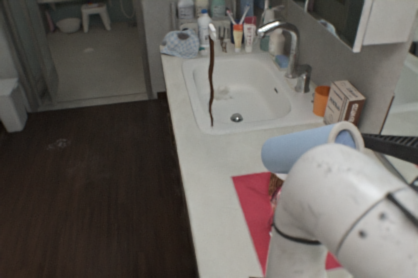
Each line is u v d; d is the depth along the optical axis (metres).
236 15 2.411
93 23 4.056
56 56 3.386
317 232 0.273
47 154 2.234
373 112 1.007
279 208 0.320
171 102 1.267
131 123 2.491
